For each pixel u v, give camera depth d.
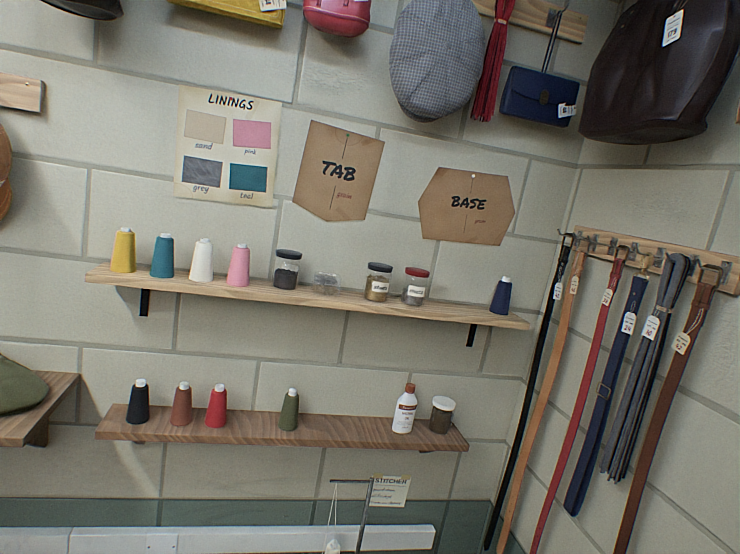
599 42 1.264
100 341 1.172
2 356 1.045
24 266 1.095
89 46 1.019
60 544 1.239
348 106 1.165
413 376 1.386
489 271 1.357
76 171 1.071
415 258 1.299
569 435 1.162
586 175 1.290
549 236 1.372
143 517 1.309
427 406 1.421
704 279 0.896
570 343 1.271
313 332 1.286
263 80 1.108
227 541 1.345
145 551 1.290
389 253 1.280
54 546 1.237
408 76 1.053
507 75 1.233
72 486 1.244
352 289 1.283
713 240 0.907
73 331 1.153
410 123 1.208
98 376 1.190
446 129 1.232
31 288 1.109
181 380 1.239
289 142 1.156
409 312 1.188
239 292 1.084
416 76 1.051
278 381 1.299
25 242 1.082
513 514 1.347
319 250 1.236
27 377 1.033
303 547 1.405
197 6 0.985
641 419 0.967
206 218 1.156
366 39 1.137
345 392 1.351
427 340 1.367
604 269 1.181
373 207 1.238
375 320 1.317
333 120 1.166
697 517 0.870
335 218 1.221
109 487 1.266
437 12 1.017
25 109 1.005
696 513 0.873
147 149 1.092
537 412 1.291
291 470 1.374
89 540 1.254
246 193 1.158
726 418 0.843
